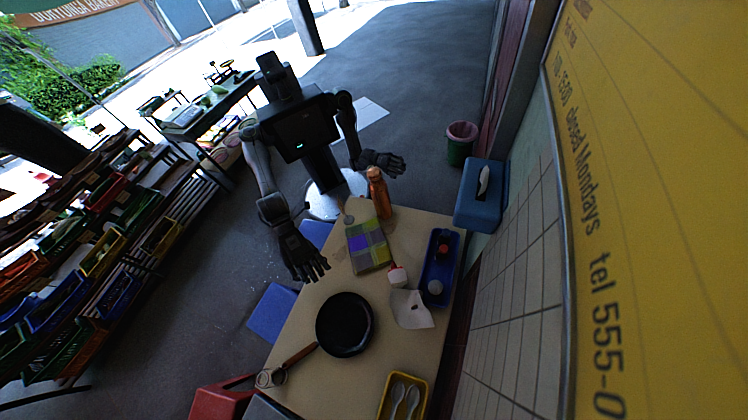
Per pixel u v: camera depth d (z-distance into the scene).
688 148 0.086
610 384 0.100
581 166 0.191
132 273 1.772
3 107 1.259
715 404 0.060
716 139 0.075
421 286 0.782
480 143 1.272
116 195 1.591
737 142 0.068
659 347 0.081
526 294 0.266
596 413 0.102
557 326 0.179
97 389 1.357
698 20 0.089
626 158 0.131
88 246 2.349
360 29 5.075
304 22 3.839
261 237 1.943
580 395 0.119
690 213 0.081
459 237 0.845
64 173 1.560
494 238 0.537
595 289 0.137
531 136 0.395
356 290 0.834
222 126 2.769
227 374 1.337
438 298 0.768
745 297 0.059
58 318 1.184
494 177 0.557
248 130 0.984
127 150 3.436
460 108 2.540
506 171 0.544
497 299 0.385
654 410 0.075
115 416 1.239
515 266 0.335
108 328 1.646
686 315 0.074
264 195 0.903
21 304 1.504
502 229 0.477
